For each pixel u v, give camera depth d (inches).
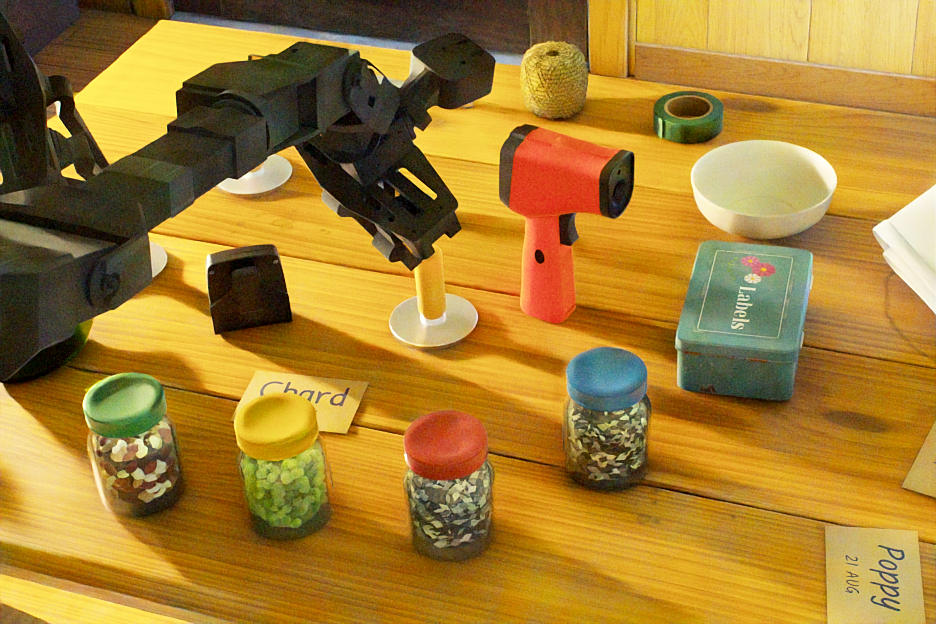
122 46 132.91
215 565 43.94
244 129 37.29
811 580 42.40
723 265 50.35
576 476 46.02
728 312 48.43
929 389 48.24
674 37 121.50
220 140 37.02
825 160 55.23
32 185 40.18
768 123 60.90
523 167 48.63
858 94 118.38
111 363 51.29
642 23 121.77
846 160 58.56
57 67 130.60
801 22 117.29
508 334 51.42
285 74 39.75
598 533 44.17
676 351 50.29
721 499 45.08
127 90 65.55
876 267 53.25
